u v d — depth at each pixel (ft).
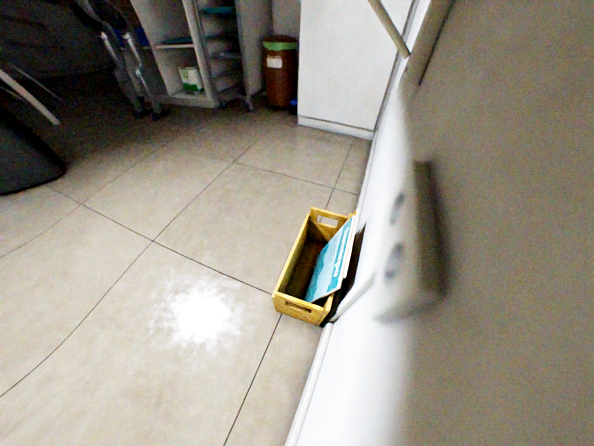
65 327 1.569
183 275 2.036
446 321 0.287
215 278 2.039
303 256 2.227
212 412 1.307
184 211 2.629
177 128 4.333
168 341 1.612
